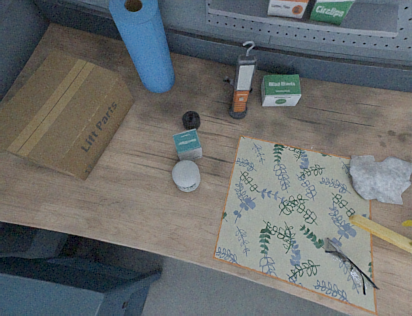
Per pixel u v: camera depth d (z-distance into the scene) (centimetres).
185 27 86.3
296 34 75.5
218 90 89.9
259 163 79.8
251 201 75.5
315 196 76.0
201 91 89.8
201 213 74.4
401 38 71.3
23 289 71.4
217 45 86.9
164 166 79.7
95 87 73.7
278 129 84.2
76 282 77.0
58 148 67.1
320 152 81.1
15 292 71.2
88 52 95.6
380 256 70.8
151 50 71.7
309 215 74.1
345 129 84.0
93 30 97.0
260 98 88.6
